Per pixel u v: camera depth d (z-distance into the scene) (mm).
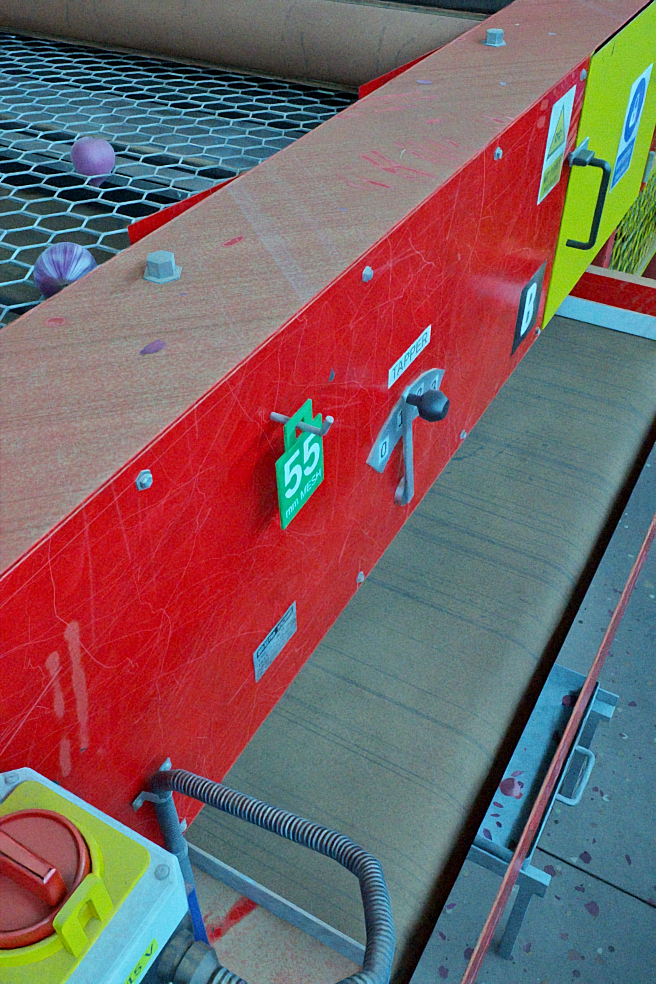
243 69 1793
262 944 856
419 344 909
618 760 1975
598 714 1675
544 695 1698
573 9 1270
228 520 661
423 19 1558
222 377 584
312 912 884
